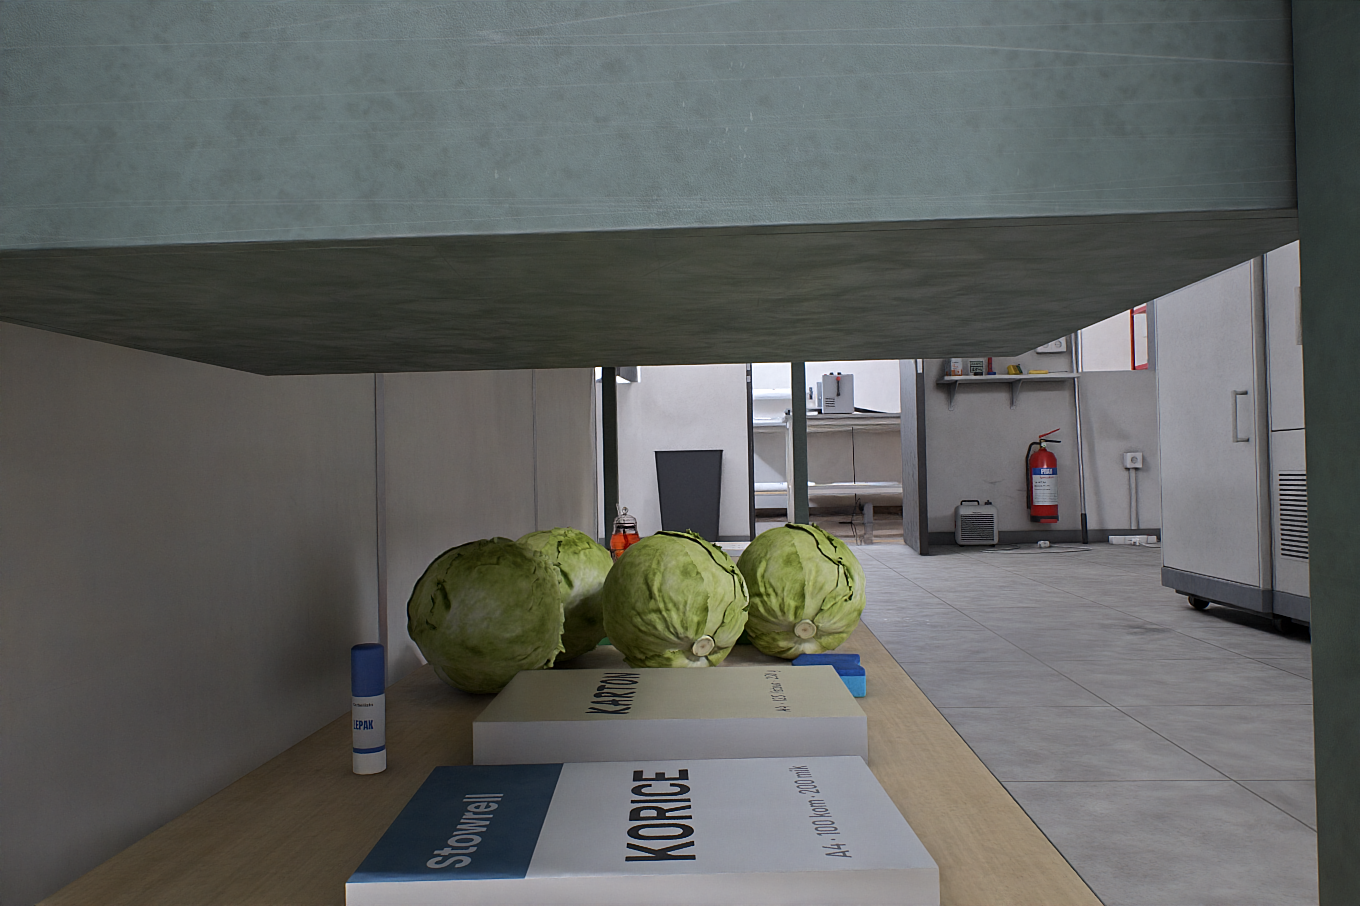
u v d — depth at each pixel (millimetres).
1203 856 1144
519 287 472
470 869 549
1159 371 3160
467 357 743
